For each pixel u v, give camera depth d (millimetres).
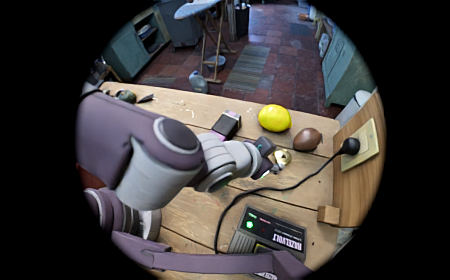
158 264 163
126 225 227
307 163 359
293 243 233
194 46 2410
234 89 1753
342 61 1142
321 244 266
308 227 288
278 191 333
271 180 347
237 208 323
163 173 59
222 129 373
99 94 62
